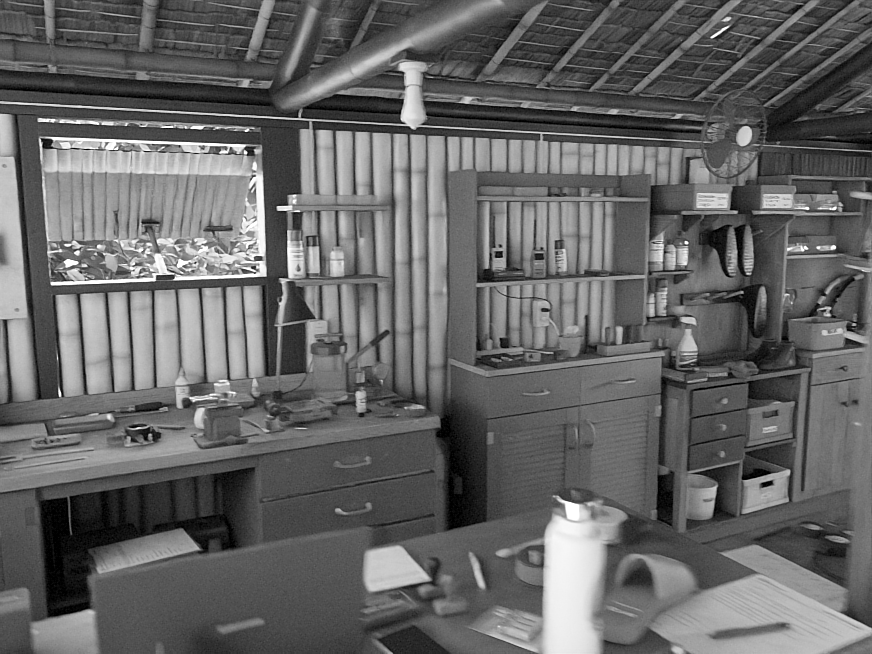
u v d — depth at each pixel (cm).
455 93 327.3
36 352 267.6
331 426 252.2
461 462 332.6
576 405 333.5
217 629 93.3
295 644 99.5
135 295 274.3
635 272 360.8
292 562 94.0
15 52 249.6
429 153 322.6
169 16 261.2
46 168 267.3
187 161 285.1
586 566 97.4
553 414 325.9
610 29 324.6
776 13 337.3
